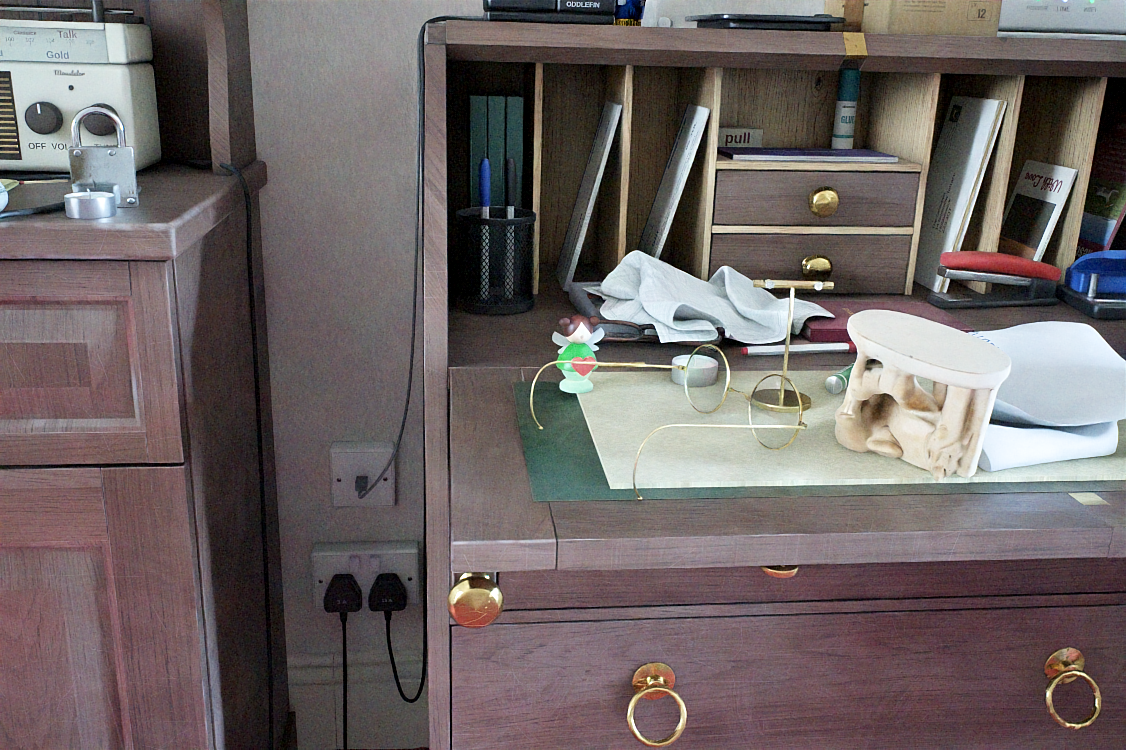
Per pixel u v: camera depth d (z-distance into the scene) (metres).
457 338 0.970
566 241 1.227
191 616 0.953
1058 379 0.738
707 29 1.026
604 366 0.896
